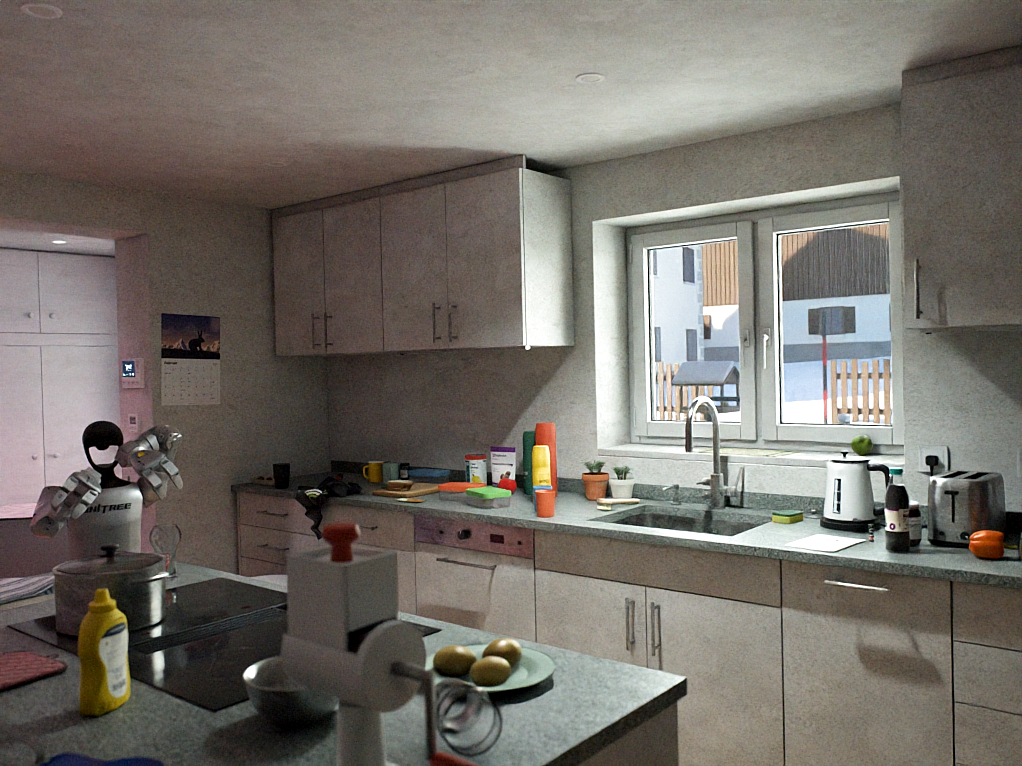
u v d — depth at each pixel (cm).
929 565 225.5
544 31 217.7
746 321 344.9
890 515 240.8
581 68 245.4
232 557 425.8
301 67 239.3
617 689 144.6
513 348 351.2
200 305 413.8
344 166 356.2
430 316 373.0
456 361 412.0
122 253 408.3
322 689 106.2
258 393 438.2
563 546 301.2
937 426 280.4
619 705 137.8
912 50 237.4
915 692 230.0
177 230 405.0
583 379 366.6
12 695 148.4
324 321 410.8
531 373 383.9
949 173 244.2
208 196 409.9
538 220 349.7
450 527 334.8
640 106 283.0
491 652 152.1
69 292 581.3
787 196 316.3
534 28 215.6
